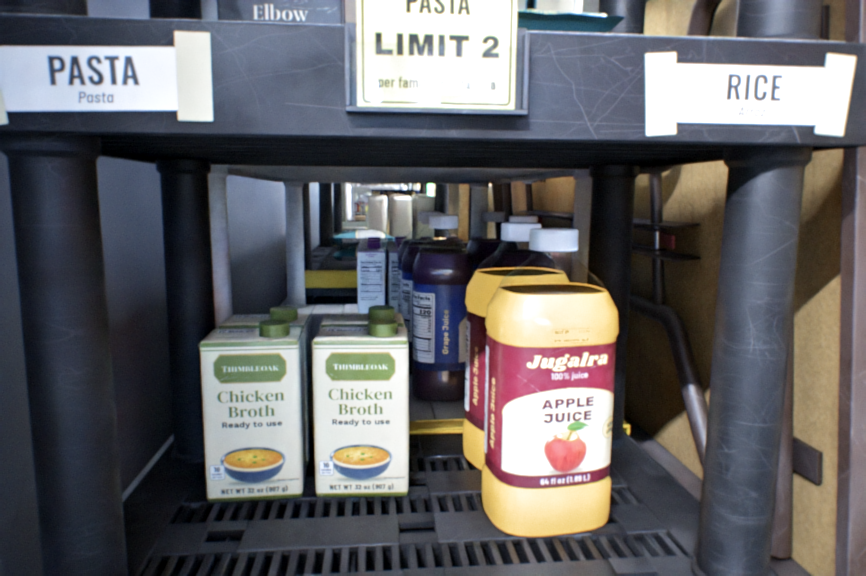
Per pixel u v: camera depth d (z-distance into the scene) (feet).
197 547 1.692
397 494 1.978
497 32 1.169
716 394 1.488
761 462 1.443
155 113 1.149
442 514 1.876
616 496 2.002
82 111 1.136
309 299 5.683
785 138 1.275
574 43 1.205
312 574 1.589
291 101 1.169
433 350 2.857
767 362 1.409
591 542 1.734
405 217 9.081
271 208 5.201
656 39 1.219
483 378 2.109
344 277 5.606
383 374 1.914
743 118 1.258
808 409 1.953
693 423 2.469
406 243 3.653
